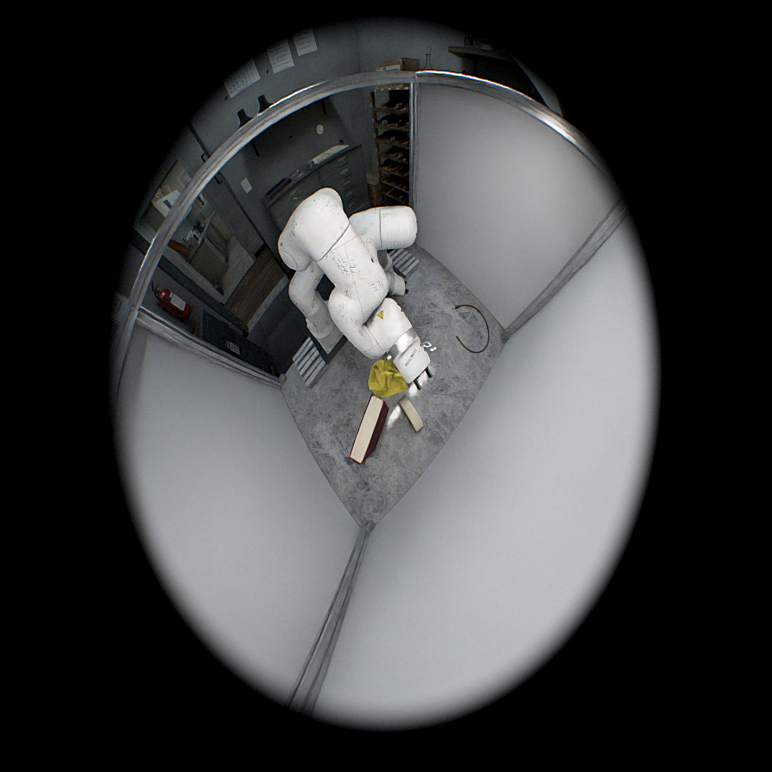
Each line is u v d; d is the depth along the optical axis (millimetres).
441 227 577
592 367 102
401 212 271
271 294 1929
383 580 220
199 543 87
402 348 317
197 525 100
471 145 254
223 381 333
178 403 158
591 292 135
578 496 62
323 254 192
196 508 113
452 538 189
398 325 316
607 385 70
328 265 206
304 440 608
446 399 587
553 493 91
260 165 762
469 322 644
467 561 134
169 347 166
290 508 320
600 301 107
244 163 639
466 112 187
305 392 654
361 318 277
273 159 810
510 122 134
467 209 427
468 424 471
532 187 206
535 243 296
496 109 133
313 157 1062
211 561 88
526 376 287
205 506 131
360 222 280
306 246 182
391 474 551
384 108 696
